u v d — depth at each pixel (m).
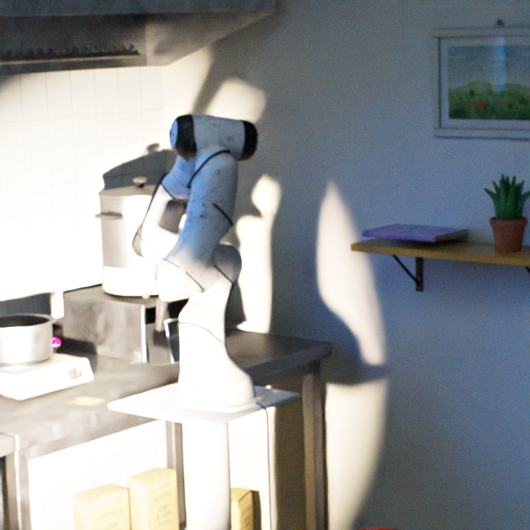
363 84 4.414
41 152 4.536
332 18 4.451
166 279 3.647
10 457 3.689
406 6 4.283
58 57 4.491
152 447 5.011
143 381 4.146
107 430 3.927
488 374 4.280
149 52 4.783
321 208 4.574
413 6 4.268
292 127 4.601
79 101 4.639
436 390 4.400
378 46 4.362
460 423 4.363
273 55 4.609
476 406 4.321
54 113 4.564
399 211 4.395
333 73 4.476
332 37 4.460
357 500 4.643
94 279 4.746
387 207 4.420
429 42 4.251
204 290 3.758
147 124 4.876
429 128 4.291
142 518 4.670
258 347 4.538
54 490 4.683
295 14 4.535
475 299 4.273
